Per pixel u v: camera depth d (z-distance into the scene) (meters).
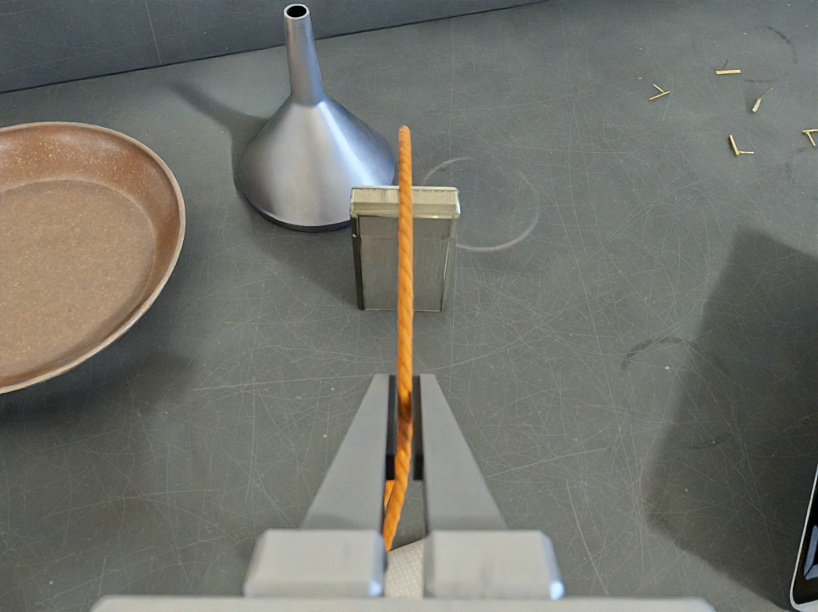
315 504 0.103
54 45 0.349
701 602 0.074
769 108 0.370
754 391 0.275
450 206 0.238
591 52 0.394
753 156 0.349
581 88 0.376
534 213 0.325
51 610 0.225
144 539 0.238
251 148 0.324
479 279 0.303
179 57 0.376
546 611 0.073
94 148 0.320
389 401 0.143
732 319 0.294
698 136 0.357
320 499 0.104
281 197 0.309
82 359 0.249
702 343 0.287
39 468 0.251
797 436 0.265
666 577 0.235
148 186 0.313
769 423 0.267
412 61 0.386
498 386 0.274
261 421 0.263
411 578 0.219
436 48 0.393
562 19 0.411
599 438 0.262
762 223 0.324
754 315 0.295
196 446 0.257
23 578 0.230
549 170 0.341
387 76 0.378
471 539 0.091
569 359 0.281
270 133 0.306
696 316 0.294
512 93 0.373
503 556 0.088
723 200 0.332
